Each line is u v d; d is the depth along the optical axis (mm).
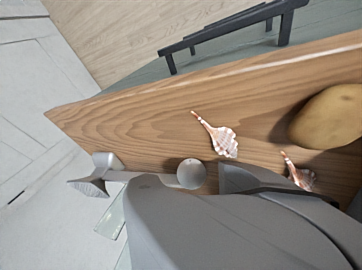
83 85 1250
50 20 1040
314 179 134
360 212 124
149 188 75
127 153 258
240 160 160
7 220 821
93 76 1329
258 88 98
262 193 61
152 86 140
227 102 114
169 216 51
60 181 960
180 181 169
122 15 862
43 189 953
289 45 151
